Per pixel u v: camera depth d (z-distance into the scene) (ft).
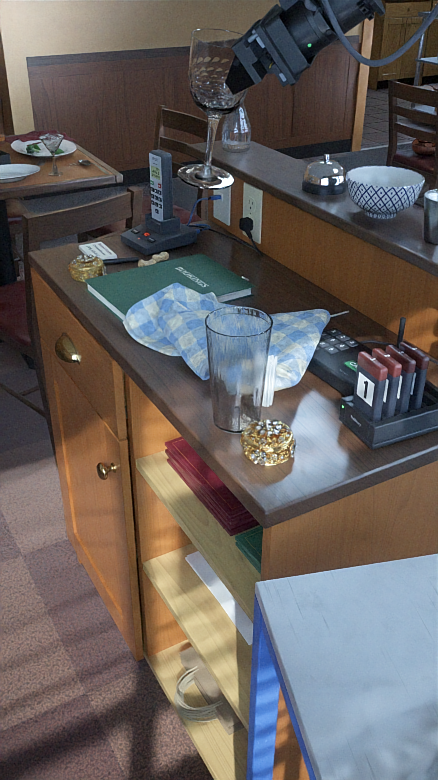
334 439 3.258
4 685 5.556
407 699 2.243
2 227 9.263
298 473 3.052
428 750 2.102
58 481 7.619
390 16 25.365
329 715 2.195
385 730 2.155
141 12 14.911
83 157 9.128
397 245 3.657
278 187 4.461
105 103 15.412
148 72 15.558
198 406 3.476
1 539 6.888
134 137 16.075
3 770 4.991
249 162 4.939
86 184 8.353
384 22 25.358
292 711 2.299
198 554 4.899
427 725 2.169
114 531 4.961
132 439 4.336
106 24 14.683
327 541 3.207
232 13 15.866
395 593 2.603
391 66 26.378
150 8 14.962
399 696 2.251
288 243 4.827
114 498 4.740
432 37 26.676
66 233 6.684
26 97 14.576
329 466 3.094
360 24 17.555
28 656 5.780
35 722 5.298
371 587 2.627
